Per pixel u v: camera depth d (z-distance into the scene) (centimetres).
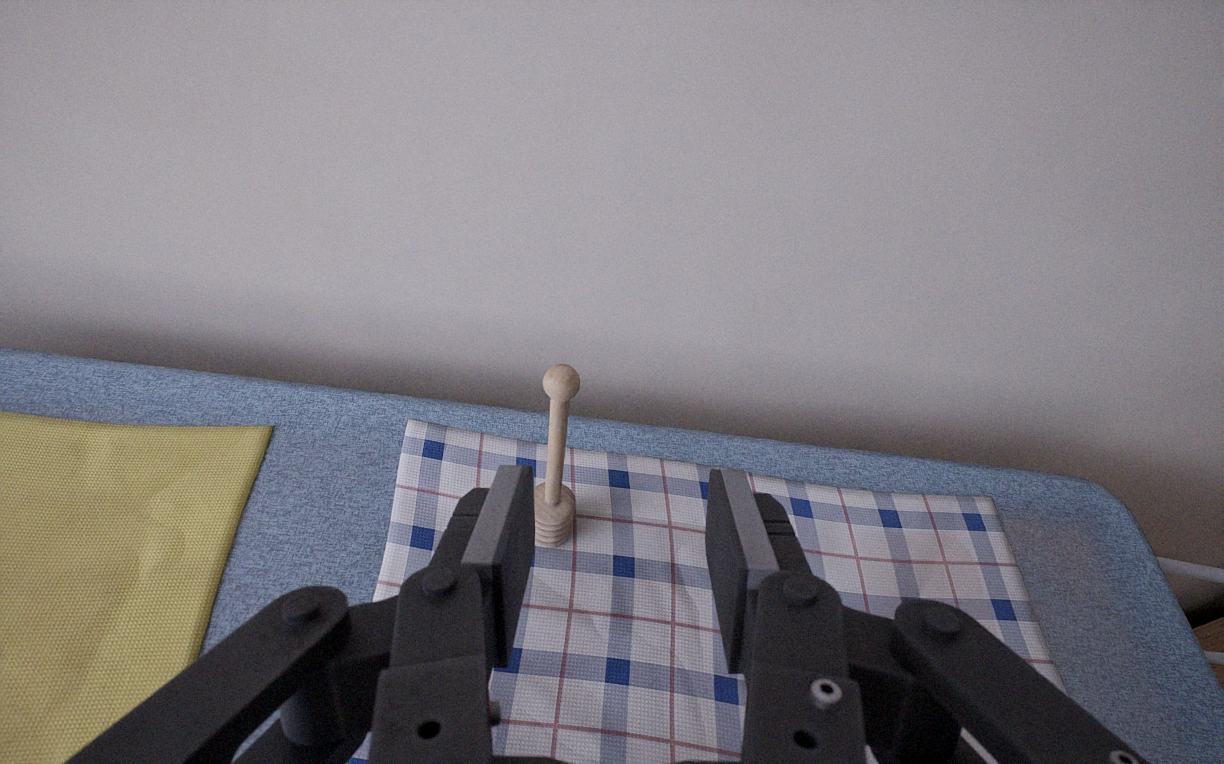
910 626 9.0
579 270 30.9
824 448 34.4
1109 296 30.3
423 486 29.8
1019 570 31.0
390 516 28.7
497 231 29.3
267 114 25.5
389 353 36.5
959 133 24.5
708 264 30.1
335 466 29.9
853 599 28.9
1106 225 27.3
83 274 33.0
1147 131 24.0
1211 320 31.1
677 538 29.8
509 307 33.1
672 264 30.3
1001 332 32.5
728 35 22.2
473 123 25.3
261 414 31.1
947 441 40.0
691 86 23.7
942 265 29.4
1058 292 30.3
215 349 37.1
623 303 32.4
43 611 24.6
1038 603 30.0
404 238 30.0
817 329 33.1
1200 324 31.3
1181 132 24.0
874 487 32.9
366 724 9.4
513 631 11.7
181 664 24.0
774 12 21.6
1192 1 20.6
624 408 39.3
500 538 11.1
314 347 36.4
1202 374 34.0
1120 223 27.2
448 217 28.9
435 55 23.3
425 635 8.7
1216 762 26.5
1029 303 30.9
